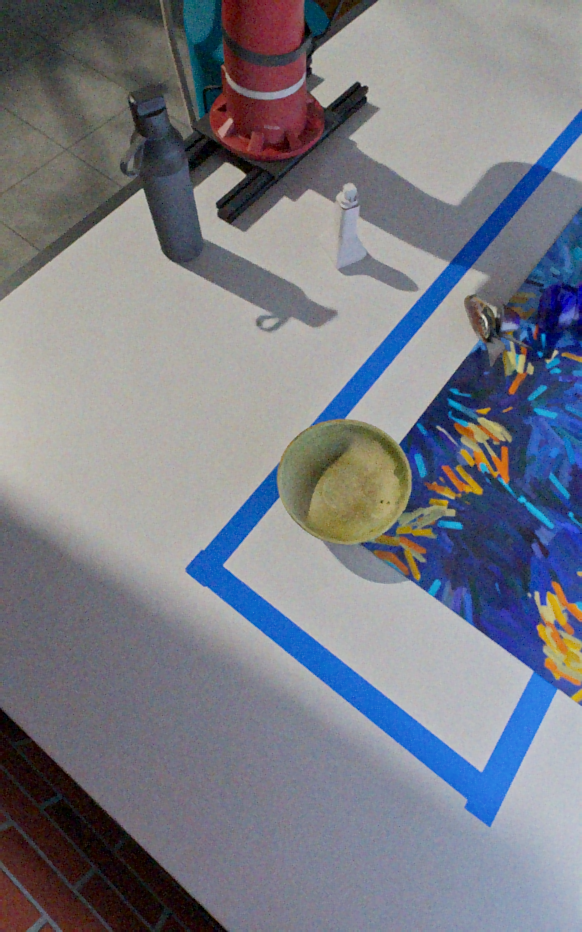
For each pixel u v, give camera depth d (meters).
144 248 0.879
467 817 0.587
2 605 0.657
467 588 0.682
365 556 0.695
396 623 0.664
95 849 0.730
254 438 0.754
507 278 0.879
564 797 0.597
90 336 0.810
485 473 0.743
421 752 0.610
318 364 0.804
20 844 0.621
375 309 0.847
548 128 1.023
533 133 1.016
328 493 0.711
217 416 0.765
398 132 1.006
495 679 0.642
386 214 0.925
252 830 0.576
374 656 0.648
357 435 0.712
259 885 0.558
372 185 0.951
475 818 0.587
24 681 0.625
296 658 0.644
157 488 0.721
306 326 0.830
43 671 0.630
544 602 0.678
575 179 0.973
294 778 0.596
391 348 0.819
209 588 0.672
